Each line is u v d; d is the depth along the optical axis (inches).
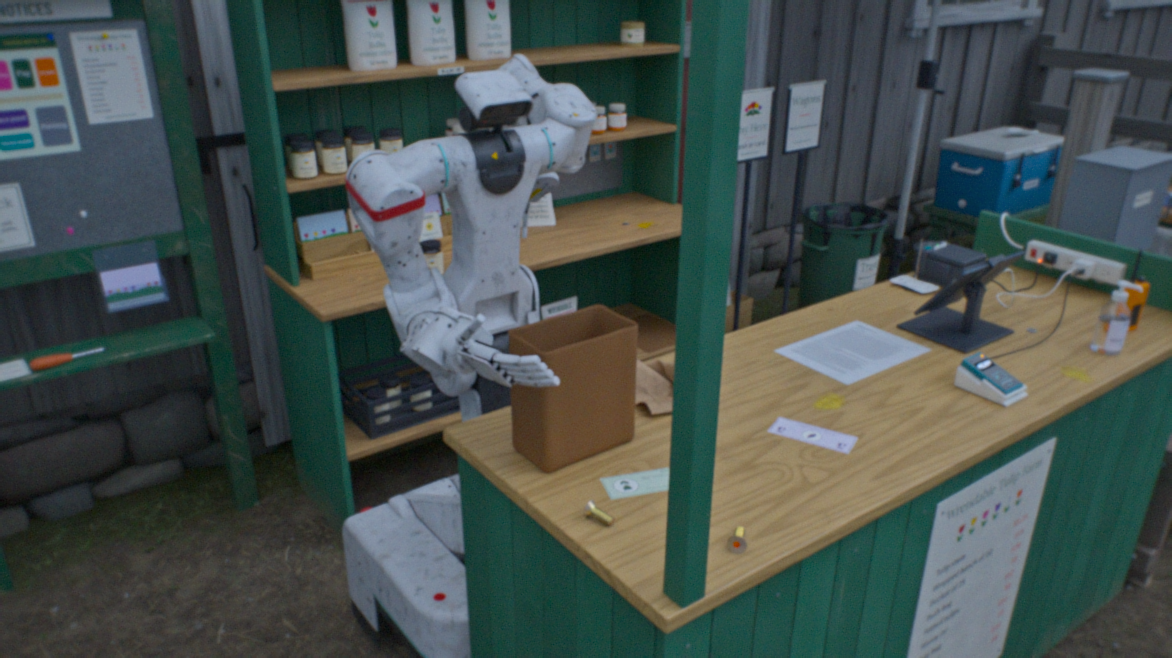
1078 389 75.01
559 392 61.22
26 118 91.28
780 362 79.60
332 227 109.99
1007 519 75.30
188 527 116.44
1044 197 194.10
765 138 143.80
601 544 56.12
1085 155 104.43
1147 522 103.69
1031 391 74.68
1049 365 79.11
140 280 102.16
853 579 63.17
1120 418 83.39
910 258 211.30
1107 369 78.41
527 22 121.54
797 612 60.08
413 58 107.98
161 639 98.04
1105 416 80.99
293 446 122.69
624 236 122.07
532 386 61.68
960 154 186.50
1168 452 96.45
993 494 71.90
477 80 67.55
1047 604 88.93
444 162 67.38
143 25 94.61
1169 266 89.13
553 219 126.73
